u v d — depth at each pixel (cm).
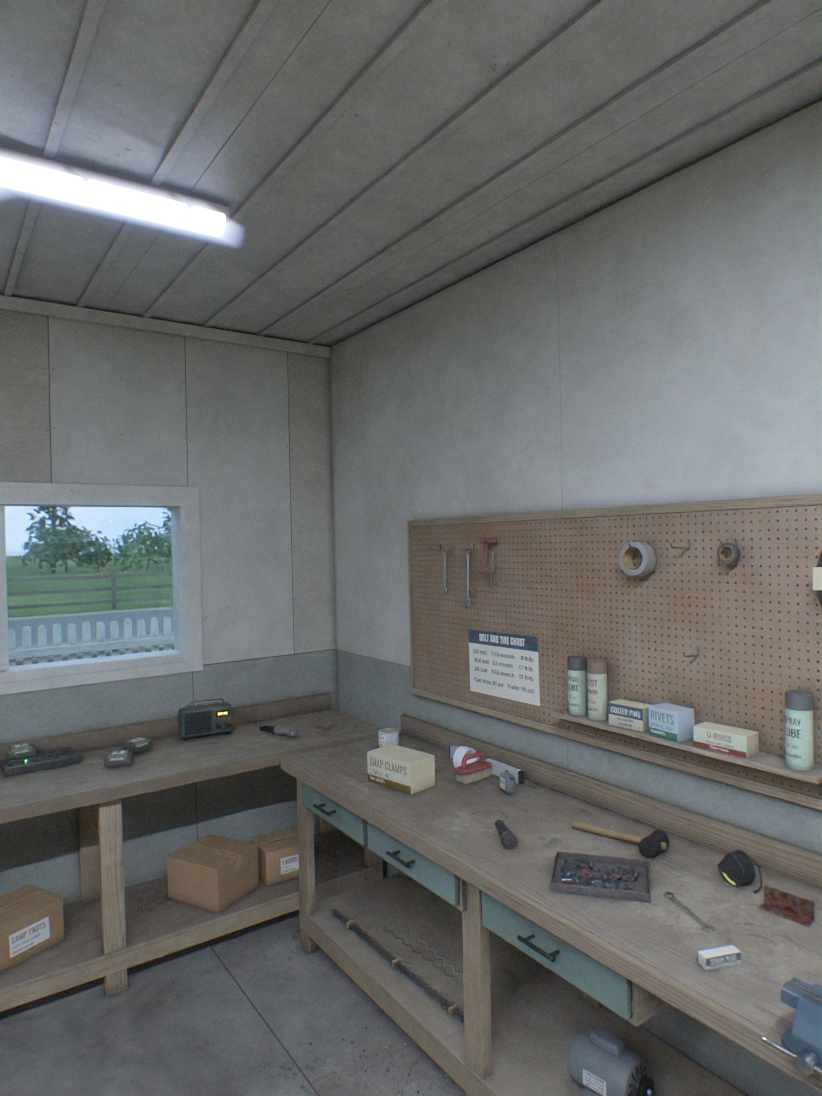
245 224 249.8
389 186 225.4
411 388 339.0
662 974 150.1
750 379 199.6
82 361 329.4
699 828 213.7
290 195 229.7
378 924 299.2
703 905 177.9
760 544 195.5
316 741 336.2
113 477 337.2
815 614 183.6
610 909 177.3
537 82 174.9
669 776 224.6
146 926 300.6
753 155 196.9
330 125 191.4
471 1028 214.3
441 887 219.2
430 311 325.0
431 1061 241.7
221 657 367.9
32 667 320.7
